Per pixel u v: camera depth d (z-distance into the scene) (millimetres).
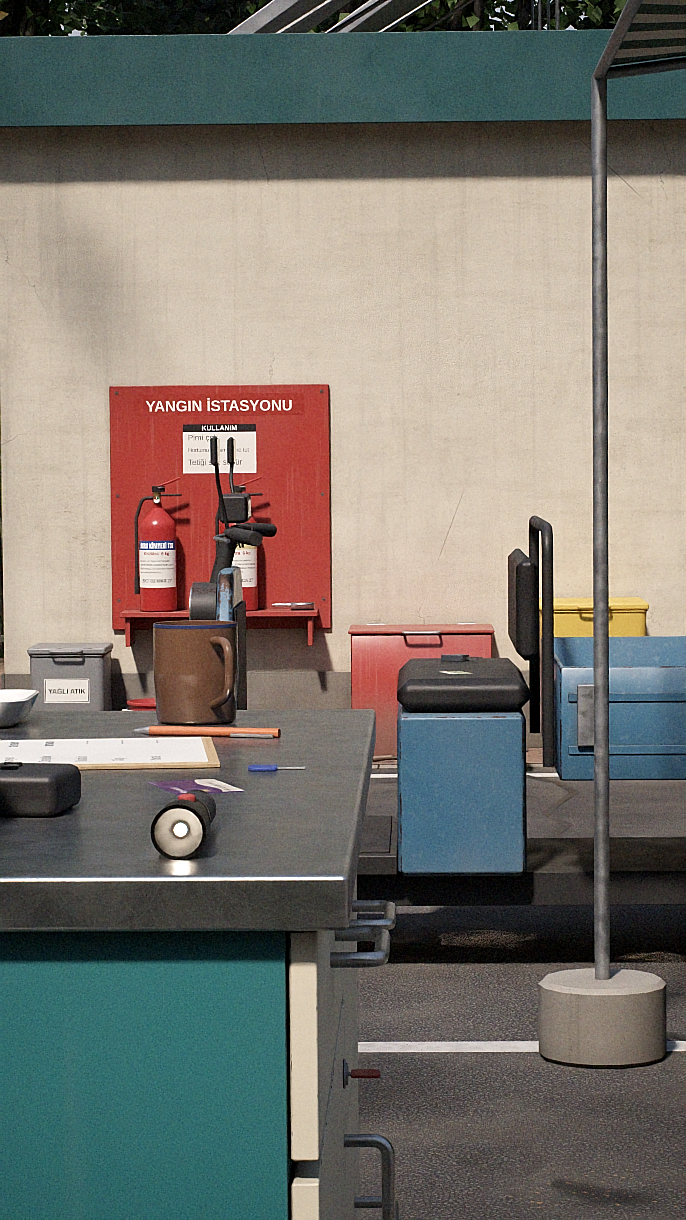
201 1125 1826
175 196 11949
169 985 1822
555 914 7759
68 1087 1827
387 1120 5403
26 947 1823
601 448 5868
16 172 11960
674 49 5653
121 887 1799
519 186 11912
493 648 12019
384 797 10379
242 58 11733
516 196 11915
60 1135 1829
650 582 11988
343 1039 2396
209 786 2265
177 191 11948
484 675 6920
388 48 11717
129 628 11869
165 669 2774
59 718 2857
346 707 12035
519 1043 6083
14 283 11985
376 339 11961
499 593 12006
